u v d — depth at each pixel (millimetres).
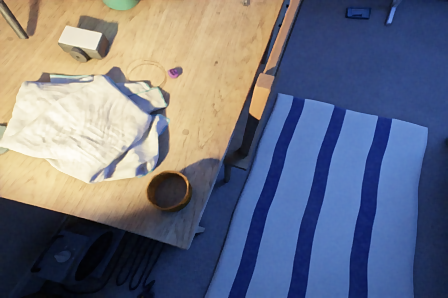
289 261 1046
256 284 1014
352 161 1208
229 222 1097
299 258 1051
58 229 971
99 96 445
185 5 546
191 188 403
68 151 397
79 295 1003
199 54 506
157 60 497
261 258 1046
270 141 1234
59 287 1013
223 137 442
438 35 1471
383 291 1022
